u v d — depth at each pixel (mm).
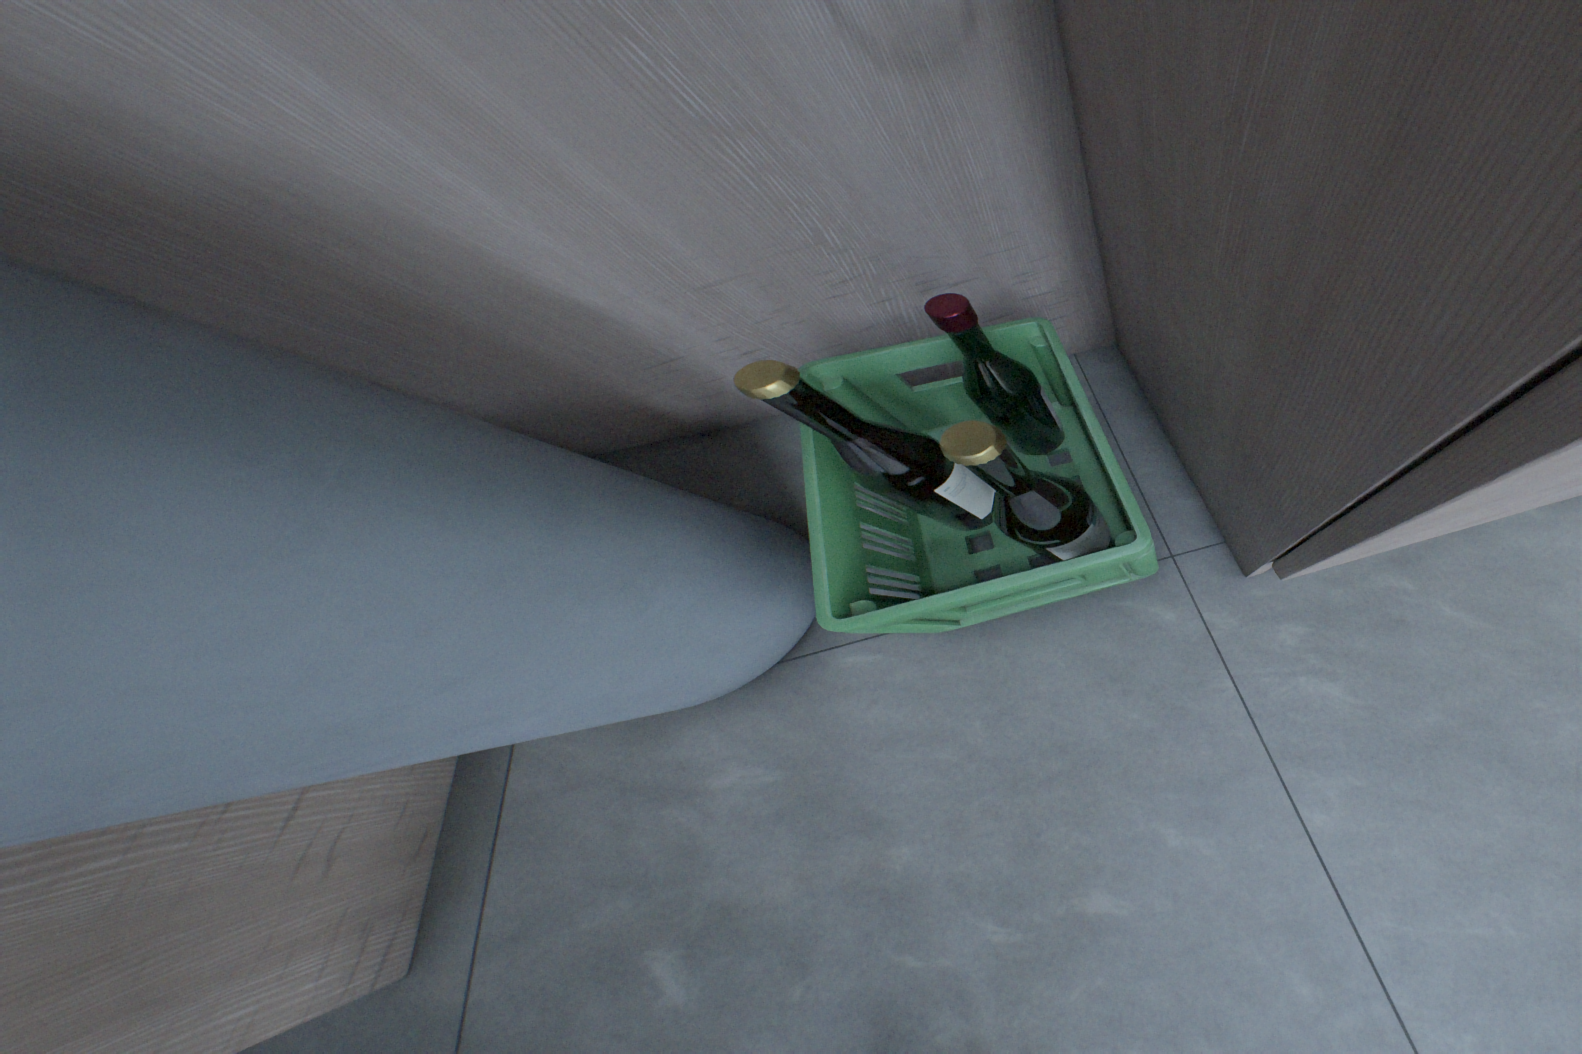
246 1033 246
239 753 159
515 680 220
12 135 201
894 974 300
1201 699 379
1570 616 408
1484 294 91
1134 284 356
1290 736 365
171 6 184
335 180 245
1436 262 98
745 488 477
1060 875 324
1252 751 360
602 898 319
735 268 351
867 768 356
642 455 498
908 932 310
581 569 234
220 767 159
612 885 322
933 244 378
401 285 299
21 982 206
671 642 286
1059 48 280
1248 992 295
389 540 173
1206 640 401
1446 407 112
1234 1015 290
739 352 426
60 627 120
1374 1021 288
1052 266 433
